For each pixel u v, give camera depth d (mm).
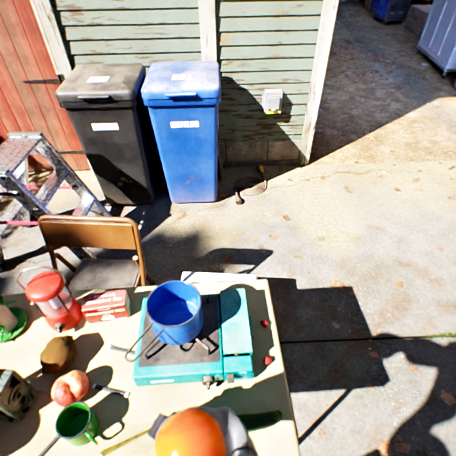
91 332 1094
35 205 1823
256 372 996
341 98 4119
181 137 2215
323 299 2029
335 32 6235
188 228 2487
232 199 2728
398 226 2482
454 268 2192
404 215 2568
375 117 3745
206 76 2055
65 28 2248
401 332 1869
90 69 2163
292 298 2036
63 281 1013
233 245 2358
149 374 919
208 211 2623
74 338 1079
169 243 2378
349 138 3416
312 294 2056
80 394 906
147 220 2554
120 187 2515
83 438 836
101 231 1392
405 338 1843
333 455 1454
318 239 2389
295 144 2932
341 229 2464
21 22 2208
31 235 2448
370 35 6068
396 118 3724
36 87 2503
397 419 1554
